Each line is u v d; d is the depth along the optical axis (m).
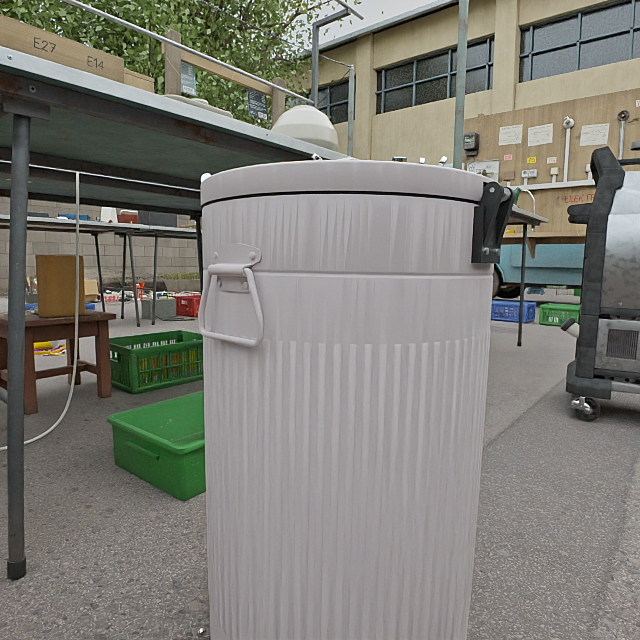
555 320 3.732
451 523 0.410
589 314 1.395
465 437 0.408
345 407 0.361
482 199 0.376
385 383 0.360
